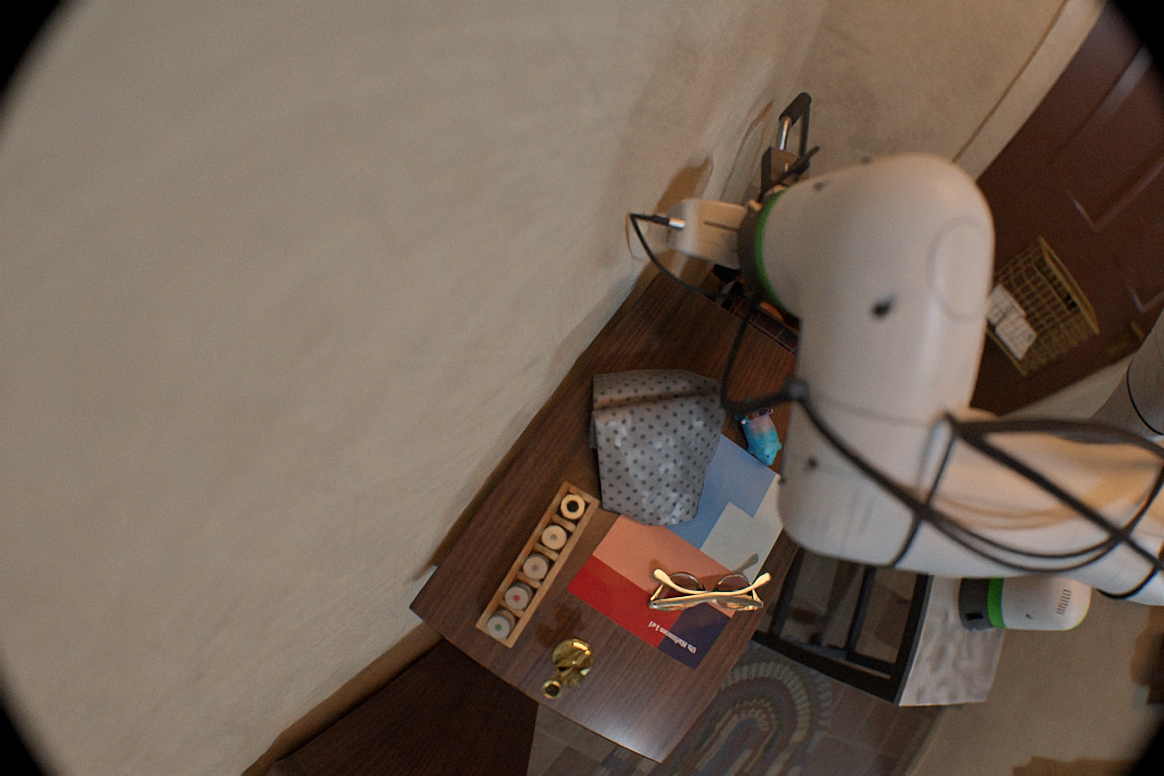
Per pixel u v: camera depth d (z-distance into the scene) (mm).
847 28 511
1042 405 792
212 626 111
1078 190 335
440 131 109
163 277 54
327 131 75
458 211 146
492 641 340
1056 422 91
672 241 328
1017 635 738
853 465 152
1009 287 696
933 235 105
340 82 67
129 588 62
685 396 372
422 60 82
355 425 165
